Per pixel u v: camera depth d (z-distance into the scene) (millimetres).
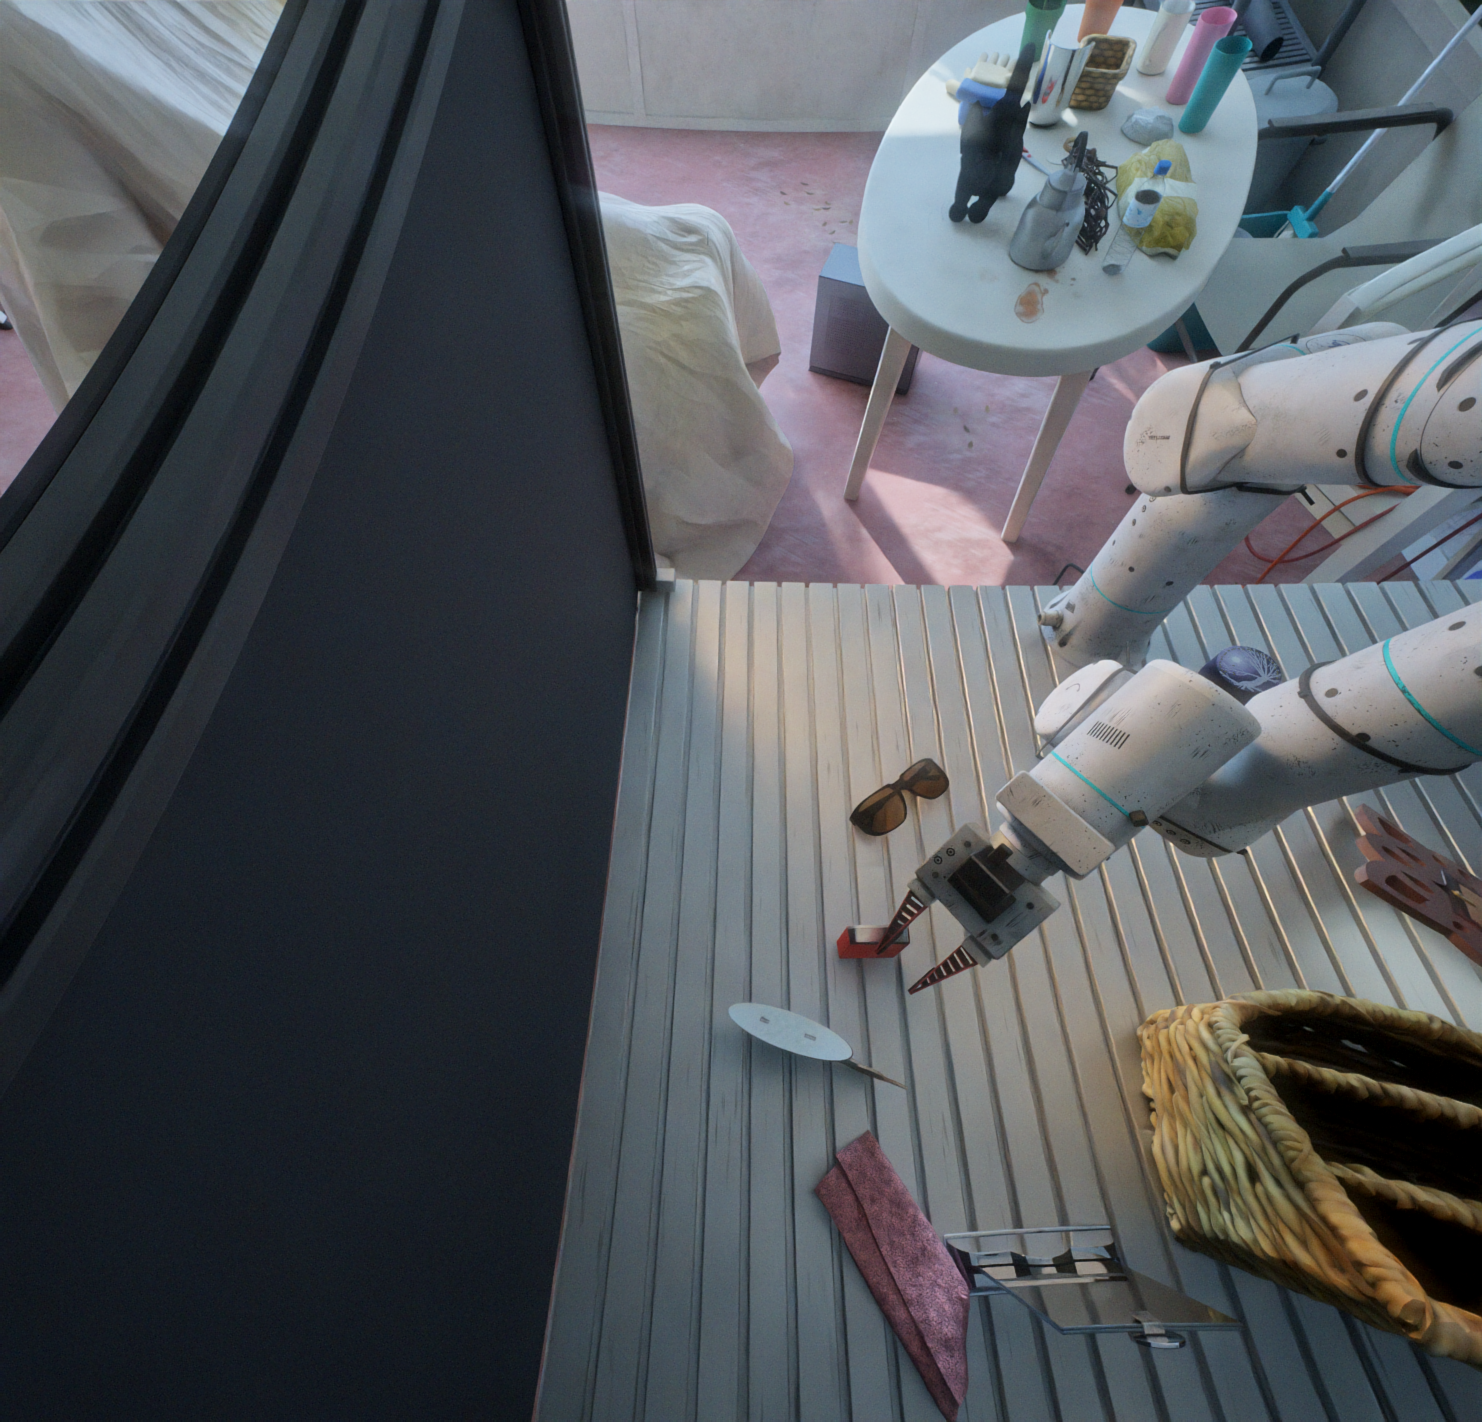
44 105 1250
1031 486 2095
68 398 2063
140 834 167
